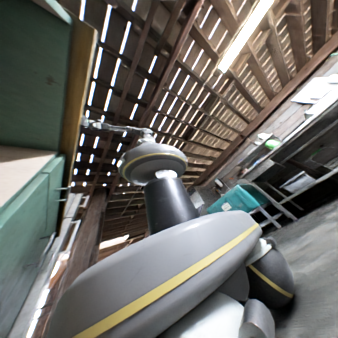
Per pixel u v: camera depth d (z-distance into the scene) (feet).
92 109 4.249
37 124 1.273
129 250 0.441
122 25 3.531
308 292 0.889
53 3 0.716
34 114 1.209
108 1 3.051
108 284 0.361
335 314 0.652
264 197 5.754
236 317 0.356
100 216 5.621
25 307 2.089
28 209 1.114
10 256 1.080
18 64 0.964
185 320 0.335
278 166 5.214
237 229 0.656
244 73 6.319
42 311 10.013
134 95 4.922
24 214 1.072
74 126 1.463
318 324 0.650
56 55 1.008
